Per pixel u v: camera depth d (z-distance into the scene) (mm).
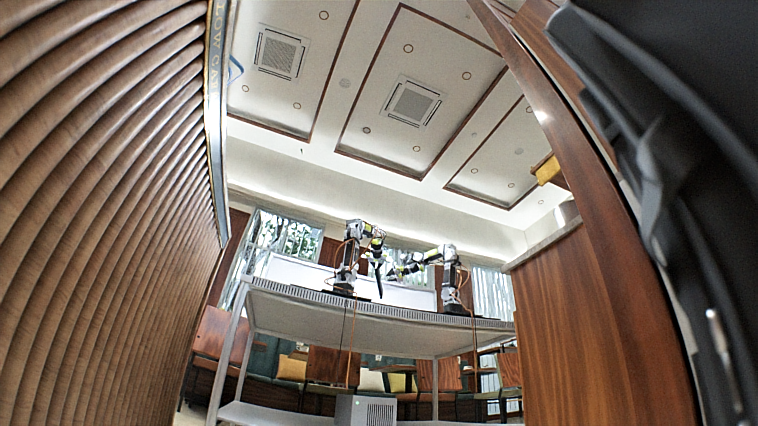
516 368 2614
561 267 831
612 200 654
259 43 3654
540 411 655
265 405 2247
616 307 540
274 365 2882
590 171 752
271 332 1777
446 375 2297
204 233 933
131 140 389
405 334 1532
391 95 4363
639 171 196
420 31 3623
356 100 4285
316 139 4888
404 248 5098
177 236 703
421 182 5636
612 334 580
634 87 169
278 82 4214
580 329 676
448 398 2208
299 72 4059
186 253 787
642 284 501
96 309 331
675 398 319
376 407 1097
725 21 81
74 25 171
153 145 461
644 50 130
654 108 150
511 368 2597
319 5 3339
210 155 788
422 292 2566
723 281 87
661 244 170
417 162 5462
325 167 5399
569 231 844
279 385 2447
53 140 200
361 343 1819
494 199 6221
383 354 2014
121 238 404
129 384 429
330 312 1148
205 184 847
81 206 283
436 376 2046
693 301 126
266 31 3527
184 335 869
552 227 6007
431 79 4174
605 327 608
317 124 4646
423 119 4686
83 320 283
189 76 506
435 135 4970
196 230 839
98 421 269
